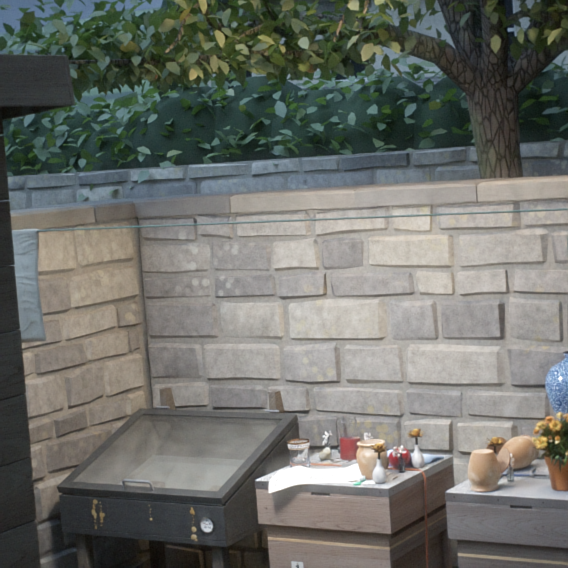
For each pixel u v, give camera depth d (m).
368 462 4.924
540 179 5.208
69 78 2.712
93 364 5.879
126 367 6.048
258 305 5.852
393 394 5.590
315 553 5.005
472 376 5.418
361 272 5.620
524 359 5.310
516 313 5.316
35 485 5.583
